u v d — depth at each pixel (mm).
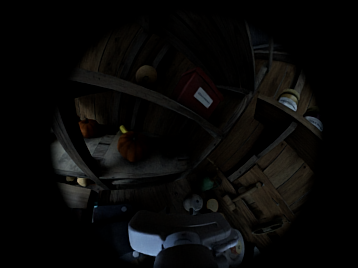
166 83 368
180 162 434
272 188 115
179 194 254
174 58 254
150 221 61
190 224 69
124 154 194
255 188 155
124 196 128
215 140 361
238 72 167
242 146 318
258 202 138
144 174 240
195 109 223
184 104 195
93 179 87
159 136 537
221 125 439
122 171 184
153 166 300
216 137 358
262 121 188
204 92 189
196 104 211
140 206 135
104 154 167
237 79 211
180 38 104
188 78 153
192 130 655
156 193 207
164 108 500
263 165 209
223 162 395
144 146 256
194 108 219
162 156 389
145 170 257
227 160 382
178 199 230
